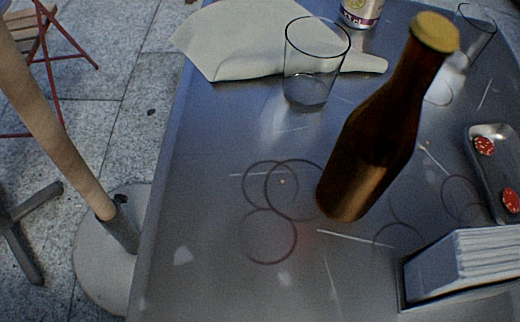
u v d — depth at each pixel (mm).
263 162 378
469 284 220
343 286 309
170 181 363
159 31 1585
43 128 446
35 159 1198
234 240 332
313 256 325
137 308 293
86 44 1540
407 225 342
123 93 1374
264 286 309
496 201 331
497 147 401
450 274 227
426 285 261
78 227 1017
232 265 319
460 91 452
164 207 347
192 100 421
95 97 1362
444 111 429
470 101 443
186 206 349
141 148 1239
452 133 409
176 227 337
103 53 1503
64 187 1144
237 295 304
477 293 239
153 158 1218
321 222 344
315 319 292
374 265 320
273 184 365
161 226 337
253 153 384
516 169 381
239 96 426
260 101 423
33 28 936
